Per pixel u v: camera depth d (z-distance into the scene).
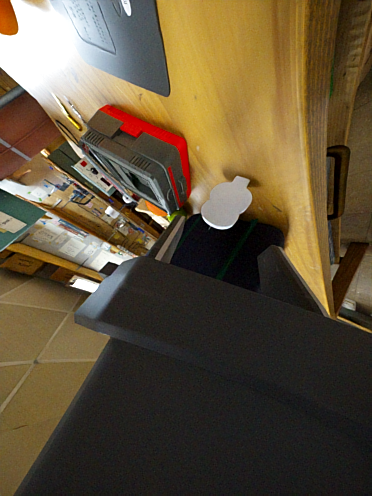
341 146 0.137
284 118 0.089
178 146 0.144
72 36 0.137
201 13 0.079
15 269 1.527
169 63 0.104
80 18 0.120
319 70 0.080
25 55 0.217
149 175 0.143
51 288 1.739
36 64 0.217
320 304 0.059
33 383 0.973
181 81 0.107
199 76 0.098
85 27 0.123
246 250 0.167
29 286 1.590
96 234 1.930
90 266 2.078
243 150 0.120
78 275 1.815
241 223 0.200
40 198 1.662
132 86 0.138
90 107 0.215
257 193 0.152
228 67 0.086
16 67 0.266
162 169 0.145
